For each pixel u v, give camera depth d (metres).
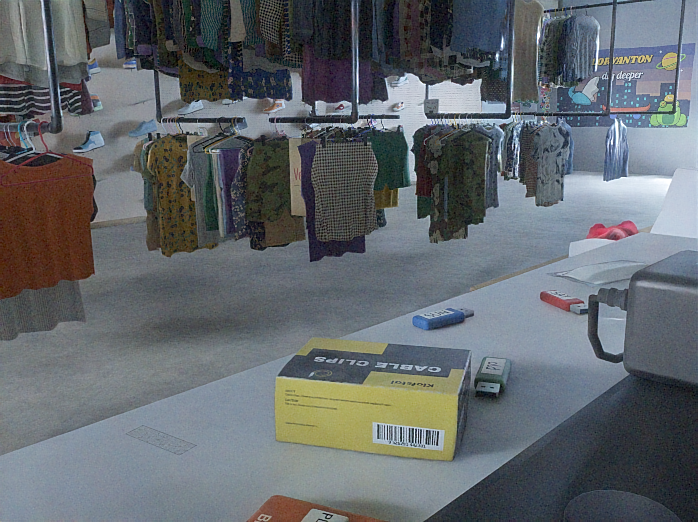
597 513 0.116
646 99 10.822
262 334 3.286
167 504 0.281
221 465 0.312
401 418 0.311
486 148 4.707
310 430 0.326
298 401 0.324
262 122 7.678
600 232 1.347
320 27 3.231
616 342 0.470
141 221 6.747
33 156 2.517
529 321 0.519
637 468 0.138
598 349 0.226
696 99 10.311
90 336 3.285
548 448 0.146
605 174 6.902
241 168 3.723
